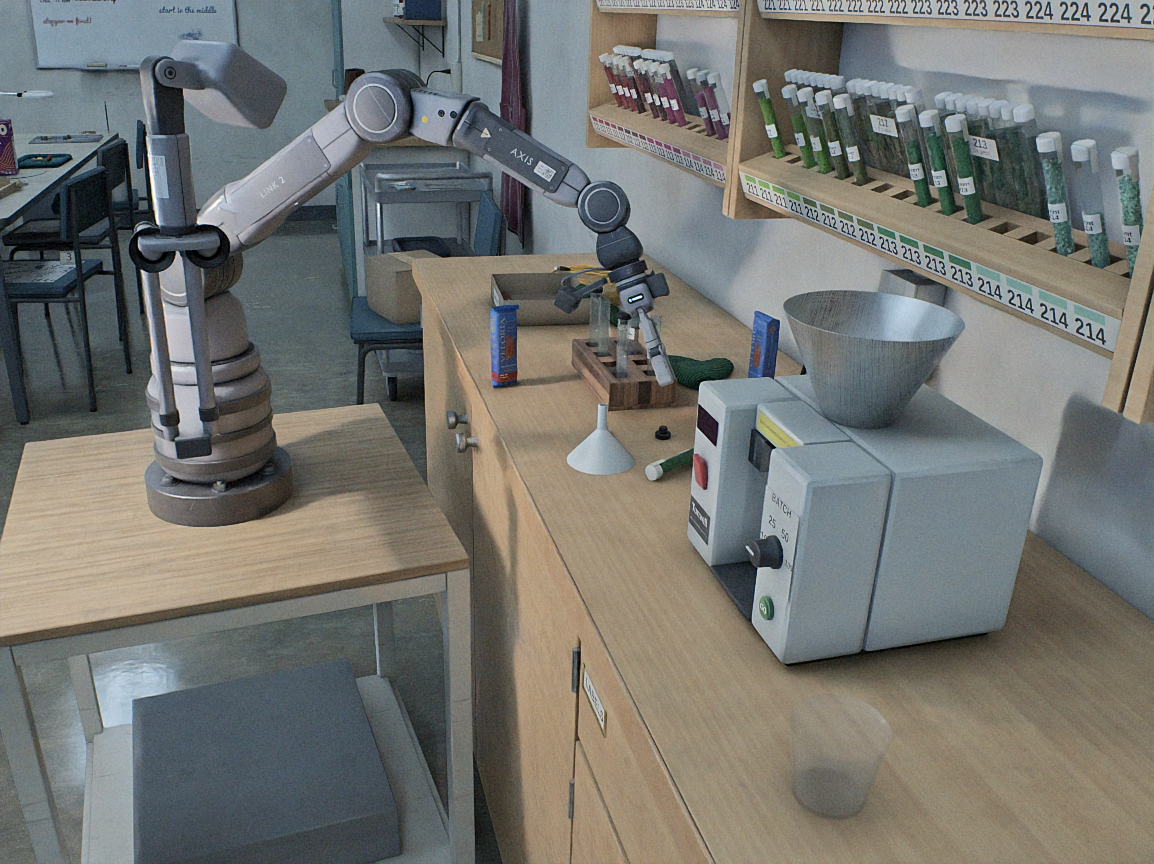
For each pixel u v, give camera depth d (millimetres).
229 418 1332
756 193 1310
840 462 767
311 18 6334
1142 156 845
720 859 625
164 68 763
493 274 1792
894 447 797
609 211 1120
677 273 2002
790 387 920
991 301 877
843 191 1113
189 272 1091
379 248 3488
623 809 873
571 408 1326
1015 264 828
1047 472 1017
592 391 1387
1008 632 868
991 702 777
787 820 657
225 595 1202
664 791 699
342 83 5660
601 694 917
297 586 1228
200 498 1338
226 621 1209
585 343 1461
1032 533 1039
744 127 1317
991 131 917
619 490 1105
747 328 1686
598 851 965
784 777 695
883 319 883
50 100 6113
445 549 1323
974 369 1120
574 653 984
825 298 886
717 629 862
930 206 997
